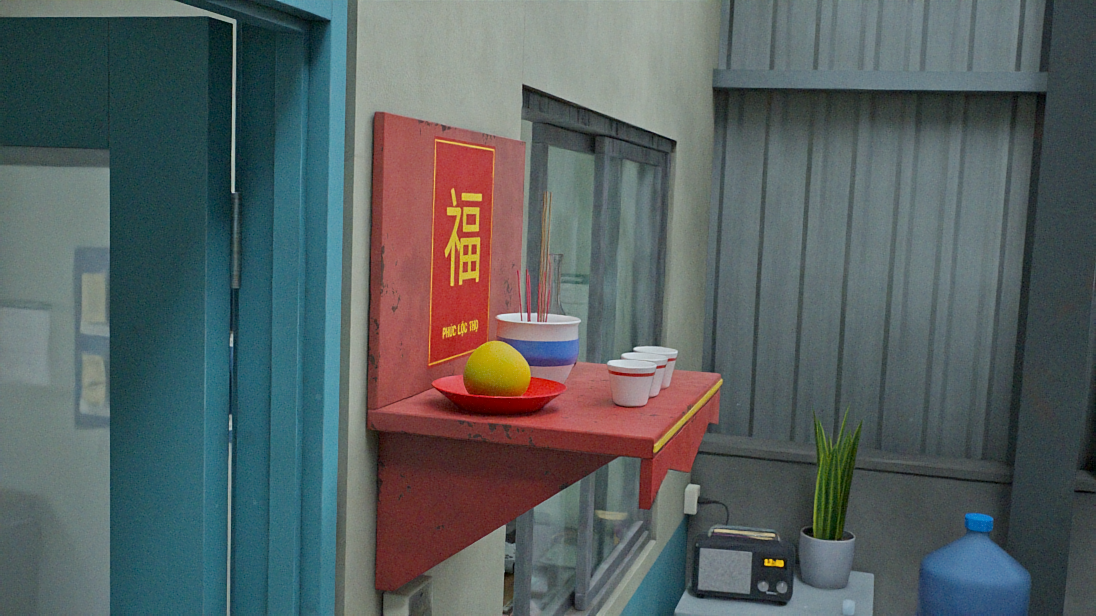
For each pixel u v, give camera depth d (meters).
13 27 1.036
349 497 1.104
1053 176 2.809
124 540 1.053
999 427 3.143
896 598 3.124
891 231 3.146
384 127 1.092
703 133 3.045
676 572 3.122
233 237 1.035
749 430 3.344
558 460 1.103
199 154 0.993
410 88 1.176
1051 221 2.820
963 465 3.066
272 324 1.026
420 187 1.185
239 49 1.030
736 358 3.322
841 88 3.044
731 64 3.215
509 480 1.119
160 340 1.022
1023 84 2.916
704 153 3.085
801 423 3.284
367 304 1.113
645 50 2.267
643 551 2.692
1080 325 2.823
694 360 3.170
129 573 1.055
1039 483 2.884
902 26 3.091
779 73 3.086
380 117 1.091
